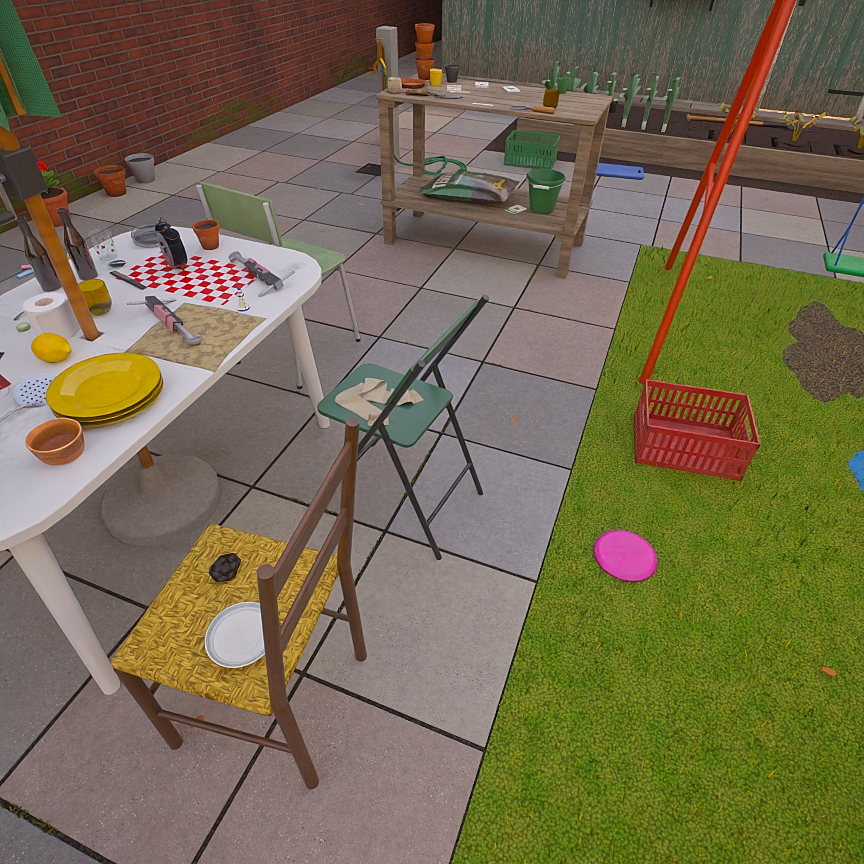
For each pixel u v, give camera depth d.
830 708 1.645
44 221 1.442
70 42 3.897
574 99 3.214
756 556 2.003
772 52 2.147
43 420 1.404
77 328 1.684
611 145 5.076
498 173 4.803
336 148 5.202
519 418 2.541
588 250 3.778
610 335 3.041
